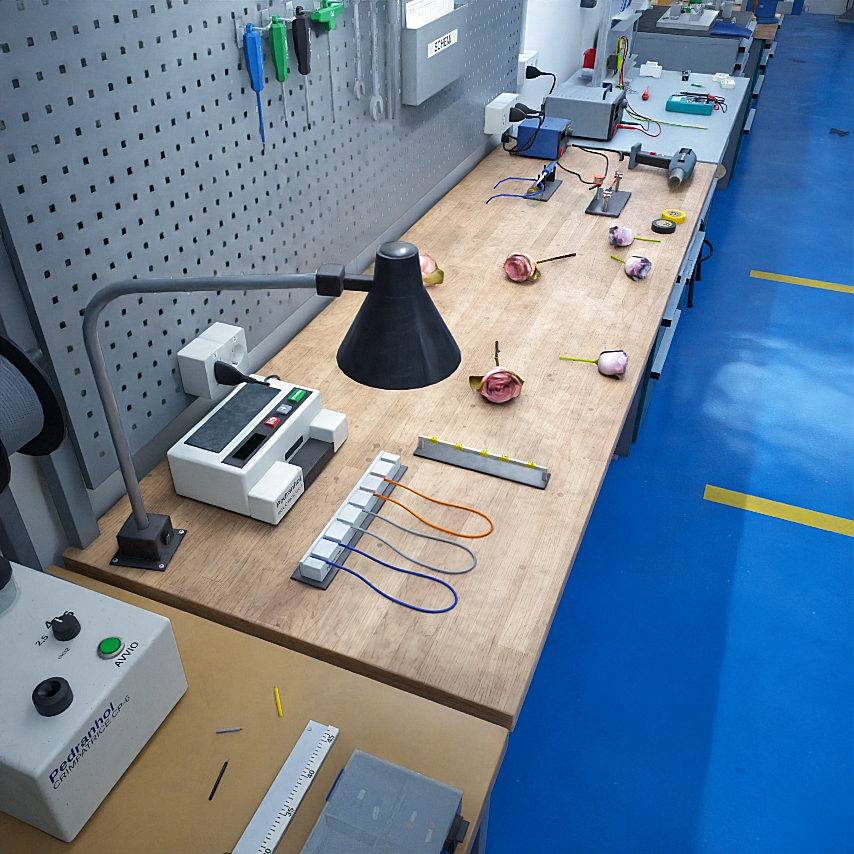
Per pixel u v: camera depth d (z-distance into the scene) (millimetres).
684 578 2450
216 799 965
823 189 5031
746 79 3636
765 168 5331
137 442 1324
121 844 924
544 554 1288
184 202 1294
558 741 2015
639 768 1961
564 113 2928
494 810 1875
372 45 1717
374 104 1777
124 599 1209
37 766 838
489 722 1049
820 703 2110
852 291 3949
